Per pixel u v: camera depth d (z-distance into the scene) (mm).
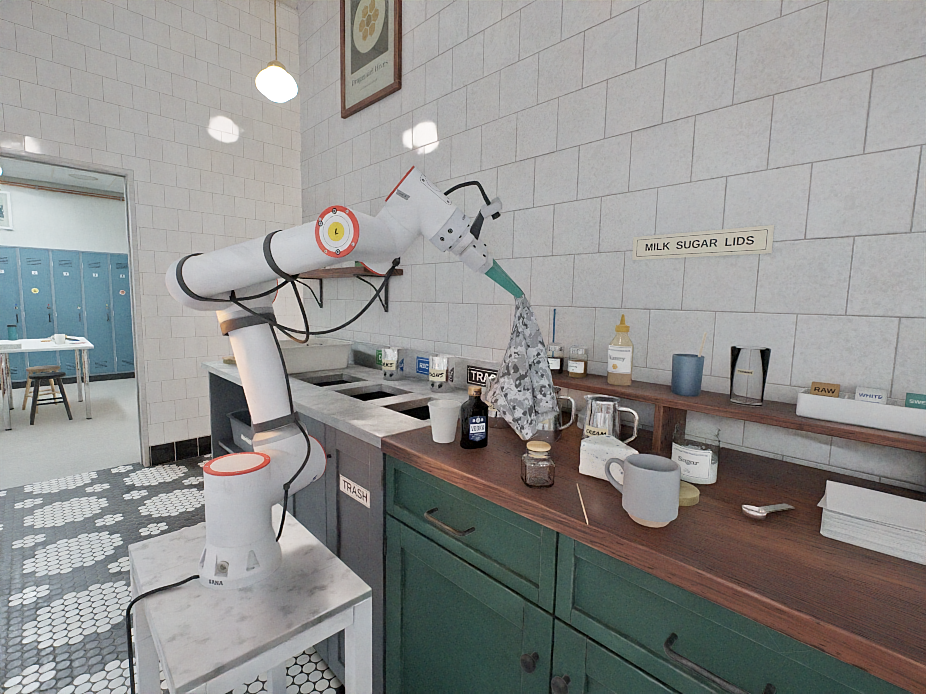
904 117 801
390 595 1095
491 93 1485
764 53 943
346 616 779
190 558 891
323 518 1333
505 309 1498
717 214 1026
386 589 1106
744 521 687
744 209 987
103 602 1783
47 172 5463
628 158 1167
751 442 1004
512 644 825
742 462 942
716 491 795
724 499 763
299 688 1411
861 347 861
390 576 1090
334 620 763
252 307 942
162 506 2593
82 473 3039
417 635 1040
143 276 3061
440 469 909
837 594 518
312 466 977
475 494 858
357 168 2096
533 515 743
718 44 1003
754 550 607
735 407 897
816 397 814
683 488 769
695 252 1061
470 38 1538
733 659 557
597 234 1243
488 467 887
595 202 1241
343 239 676
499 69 1455
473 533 883
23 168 5302
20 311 5545
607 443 842
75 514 2480
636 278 1171
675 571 580
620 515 699
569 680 721
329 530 1310
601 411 938
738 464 930
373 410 1314
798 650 499
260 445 934
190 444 3353
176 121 3115
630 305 1187
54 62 2657
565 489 791
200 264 787
